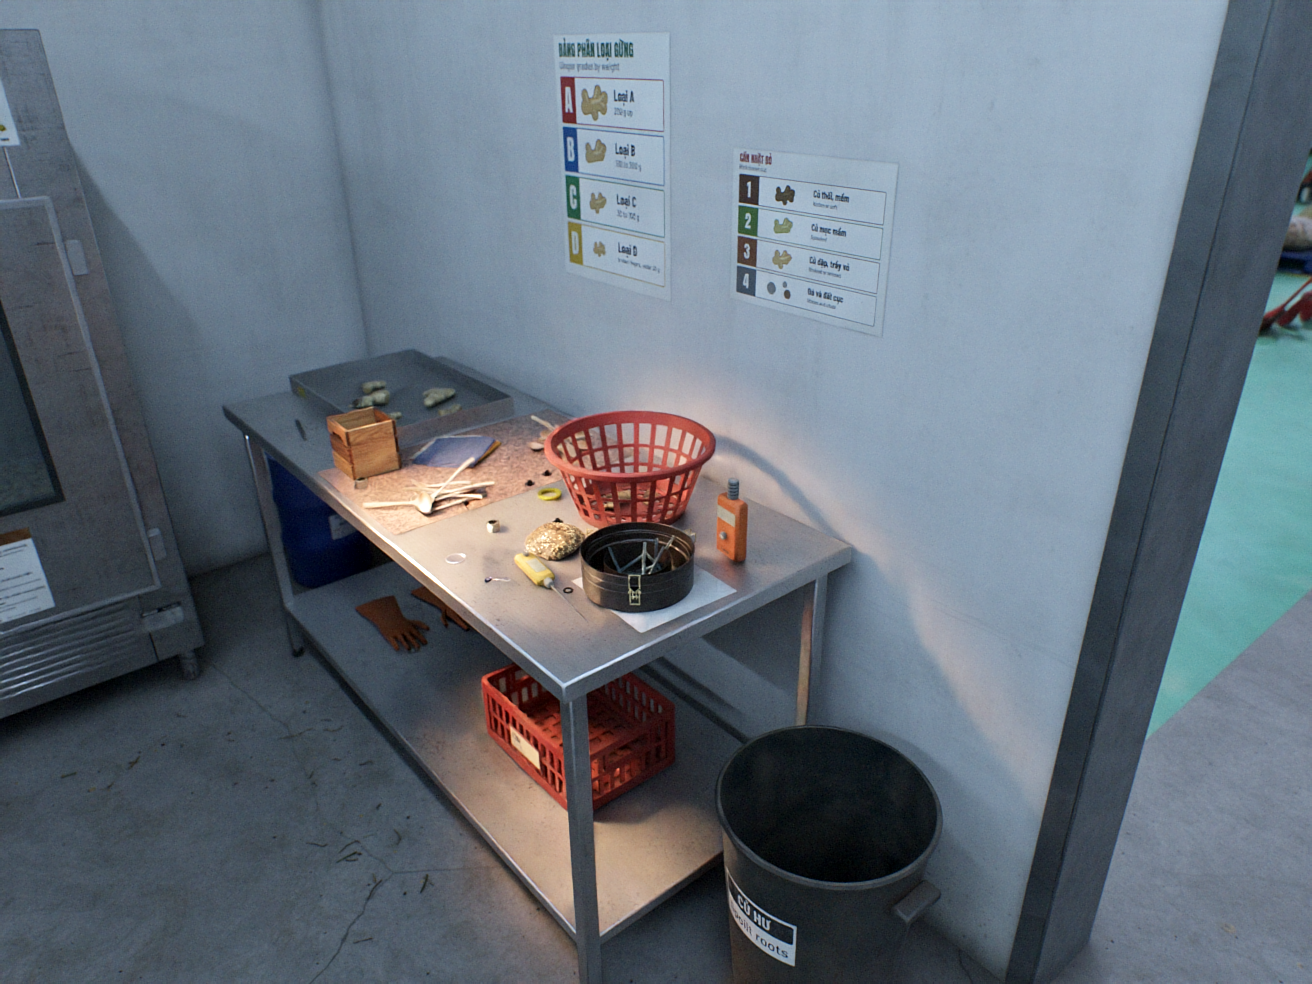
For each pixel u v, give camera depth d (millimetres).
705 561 1826
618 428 2118
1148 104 1253
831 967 1678
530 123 2356
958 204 1511
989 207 1471
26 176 2199
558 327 2531
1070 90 1325
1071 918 1884
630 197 2138
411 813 2394
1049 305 1442
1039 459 1532
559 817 2105
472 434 2430
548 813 2117
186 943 2055
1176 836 2295
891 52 1524
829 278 1759
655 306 2184
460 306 2930
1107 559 1478
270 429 2482
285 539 3339
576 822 1667
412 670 2606
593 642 1585
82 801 2446
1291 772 2488
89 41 2753
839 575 1972
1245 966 1973
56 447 2380
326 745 2630
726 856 1745
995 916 1911
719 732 2357
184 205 3055
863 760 1908
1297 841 2276
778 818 1988
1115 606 1491
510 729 2225
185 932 2080
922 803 1787
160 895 2172
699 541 1899
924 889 1643
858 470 1845
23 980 1978
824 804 1982
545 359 2630
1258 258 1334
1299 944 2019
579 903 1766
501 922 2094
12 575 2413
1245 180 1215
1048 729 1674
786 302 1861
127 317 3059
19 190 2200
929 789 1757
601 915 1868
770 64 1721
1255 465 4255
